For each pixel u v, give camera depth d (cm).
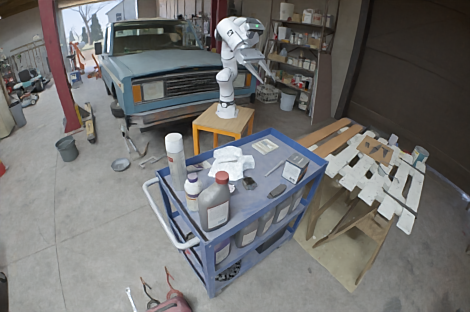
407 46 208.8
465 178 180.9
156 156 235.4
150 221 162.4
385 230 88.1
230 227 68.7
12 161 210.3
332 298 111.5
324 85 313.1
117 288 112.5
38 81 485.5
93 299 102.0
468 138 166.6
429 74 196.3
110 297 106.1
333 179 214.1
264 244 115.1
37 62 605.4
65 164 214.2
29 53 557.0
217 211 61.0
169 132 281.2
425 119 227.2
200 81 199.8
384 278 116.8
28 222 138.9
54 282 103.2
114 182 196.3
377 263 128.8
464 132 170.8
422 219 159.9
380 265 126.8
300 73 379.4
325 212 176.1
